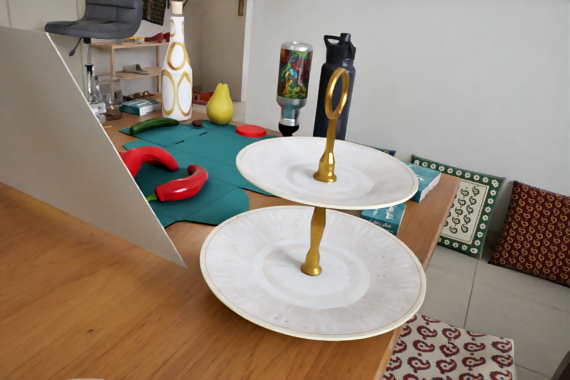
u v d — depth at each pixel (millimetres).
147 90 3727
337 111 420
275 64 2393
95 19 2445
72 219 598
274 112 2502
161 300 462
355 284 478
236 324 439
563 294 1810
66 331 406
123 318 431
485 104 1936
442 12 1894
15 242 533
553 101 1796
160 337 412
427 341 825
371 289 469
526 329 1582
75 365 371
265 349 411
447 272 1896
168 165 759
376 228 567
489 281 1857
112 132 956
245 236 534
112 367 373
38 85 325
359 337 378
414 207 736
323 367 397
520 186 1933
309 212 596
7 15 2230
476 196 1979
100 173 400
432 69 1998
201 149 896
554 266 1829
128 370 372
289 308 424
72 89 303
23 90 346
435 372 756
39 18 2391
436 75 1999
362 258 525
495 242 2112
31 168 504
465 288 1795
